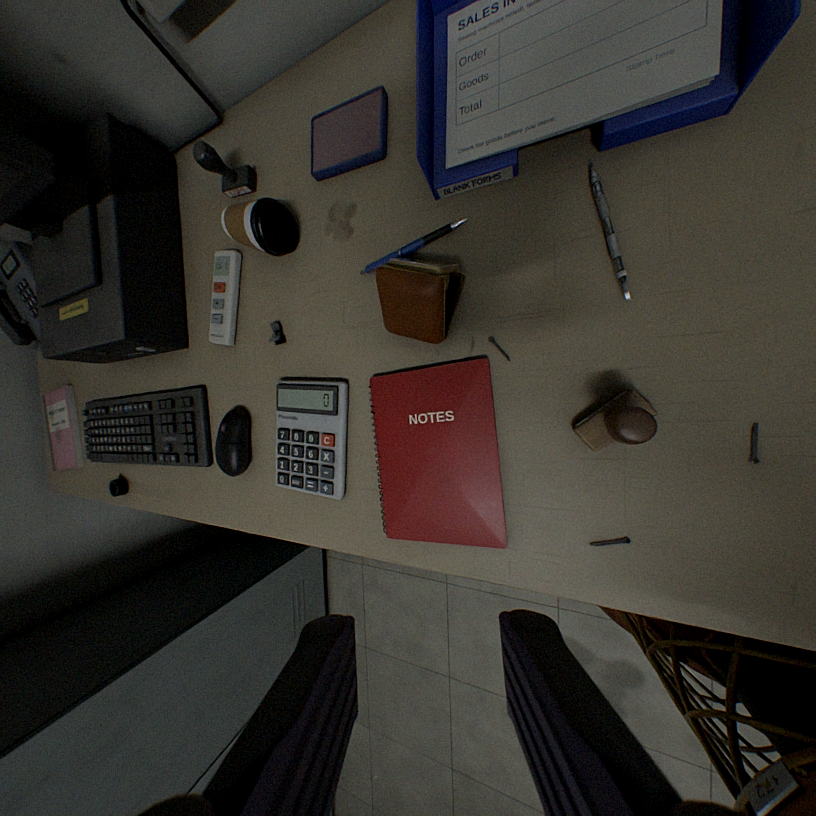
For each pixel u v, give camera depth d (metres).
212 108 0.430
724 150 0.230
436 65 0.298
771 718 0.482
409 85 0.331
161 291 0.477
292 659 0.062
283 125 0.407
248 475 0.475
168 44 0.370
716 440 0.242
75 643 0.737
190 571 1.052
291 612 1.109
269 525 0.462
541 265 0.287
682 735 0.858
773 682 0.508
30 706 0.580
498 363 0.308
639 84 0.230
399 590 1.220
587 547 0.284
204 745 0.804
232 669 0.884
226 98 0.436
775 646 0.544
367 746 1.333
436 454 0.330
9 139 0.295
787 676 0.501
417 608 1.190
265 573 1.024
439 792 1.196
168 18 0.346
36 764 0.528
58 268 0.476
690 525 0.252
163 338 0.479
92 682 0.627
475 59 0.278
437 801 1.202
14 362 0.781
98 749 0.605
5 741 0.518
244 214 0.363
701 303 0.241
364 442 0.381
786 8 0.175
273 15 0.346
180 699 0.750
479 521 0.314
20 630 0.783
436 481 0.332
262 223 0.355
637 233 0.255
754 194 0.225
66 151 0.468
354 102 0.346
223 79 0.411
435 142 0.303
